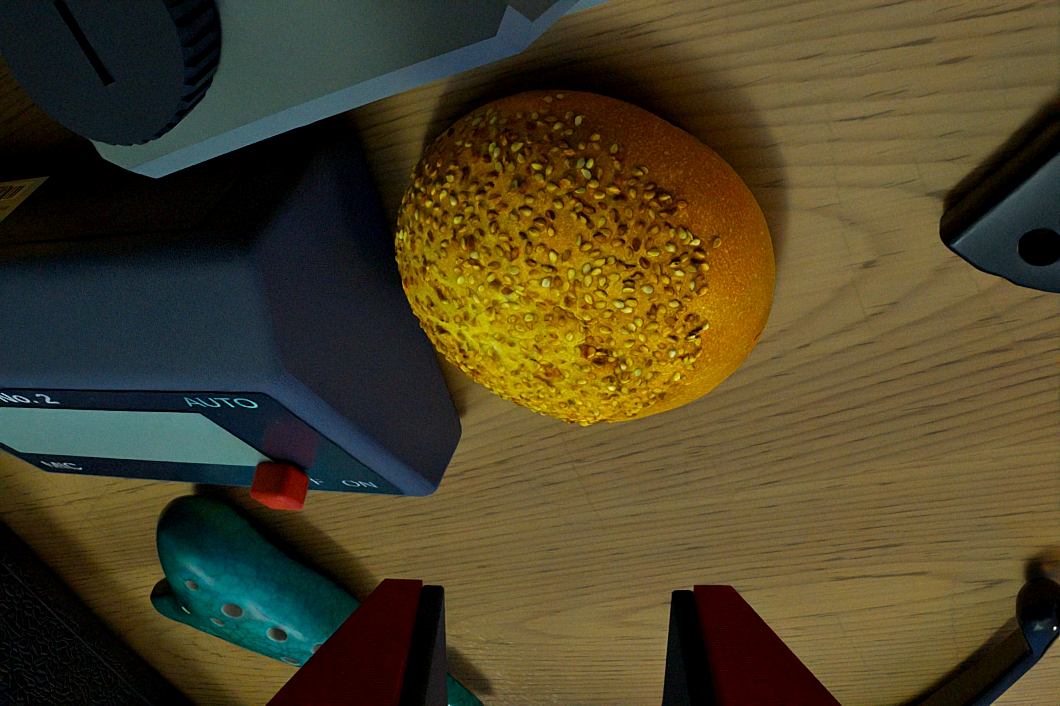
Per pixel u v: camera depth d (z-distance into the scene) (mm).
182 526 305
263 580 313
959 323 217
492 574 316
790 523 269
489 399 268
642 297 192
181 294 196
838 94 193
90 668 394
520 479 285
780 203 211
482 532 304
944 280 212
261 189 203
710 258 193
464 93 214
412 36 80
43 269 206
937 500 250
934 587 270
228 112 89
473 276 198
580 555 299
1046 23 173
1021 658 257
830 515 263
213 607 315
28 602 377
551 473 280
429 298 208
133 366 207
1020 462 236
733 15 188
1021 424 229
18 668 367
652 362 201
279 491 239
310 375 206
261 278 191
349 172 220
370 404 228
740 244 195
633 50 198
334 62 83
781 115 199
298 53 83
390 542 319
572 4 91
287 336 199
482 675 355
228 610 318
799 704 78
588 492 281
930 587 271
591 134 189
